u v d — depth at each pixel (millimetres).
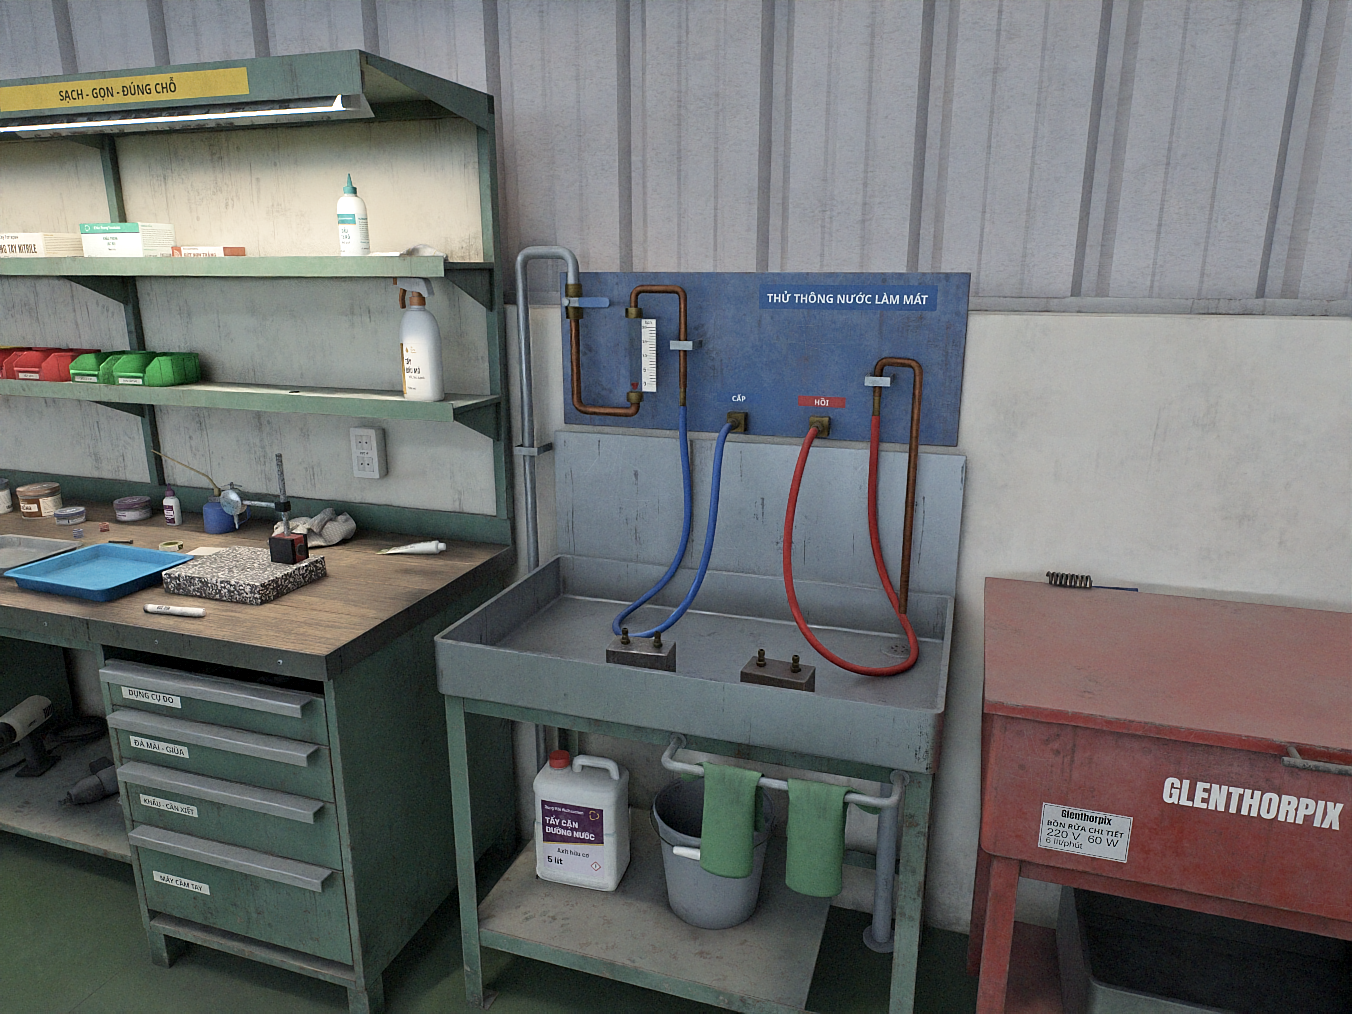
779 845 2118
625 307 1997
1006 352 1780
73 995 1939
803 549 1986
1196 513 1742
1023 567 1870
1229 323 1648
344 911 1780
